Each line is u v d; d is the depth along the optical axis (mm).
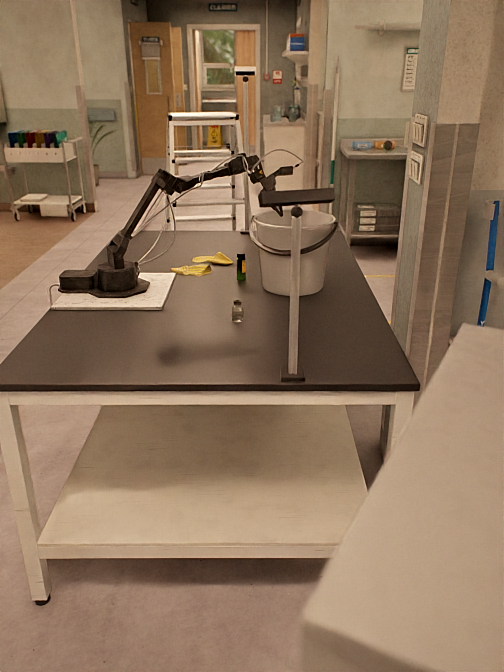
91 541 1682
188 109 10212
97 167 8188
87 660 1608
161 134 8896
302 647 431
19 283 4462
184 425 2230
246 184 2747
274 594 1804
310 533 1708
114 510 1799
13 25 5991
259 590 1818
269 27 9696
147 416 2289
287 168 2105
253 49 9894
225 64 12152
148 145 8963
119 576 1870
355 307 1932
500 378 739
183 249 2570
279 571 1886
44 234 5808
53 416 2737
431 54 1757
